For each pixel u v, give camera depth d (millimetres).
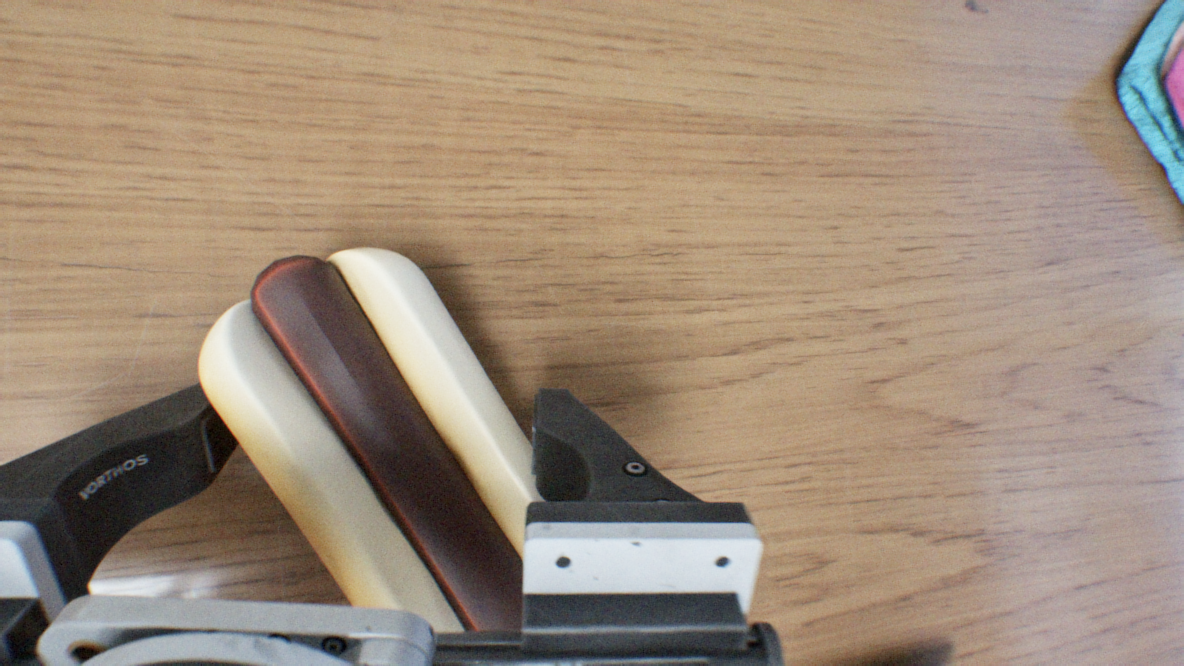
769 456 251
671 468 237
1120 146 346
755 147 266
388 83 219
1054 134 329
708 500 240
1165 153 350
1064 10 344
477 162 226
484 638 115
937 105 304
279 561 191
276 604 97
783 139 272
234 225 198
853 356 270
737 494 244
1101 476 311
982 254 302
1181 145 343
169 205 193
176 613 94
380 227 212
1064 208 325
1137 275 338
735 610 117
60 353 179
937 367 285
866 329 274
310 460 159
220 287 195
